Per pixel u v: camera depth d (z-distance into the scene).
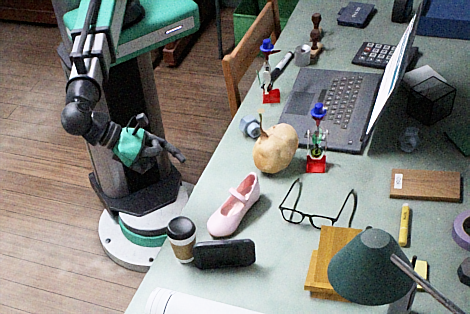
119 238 2.613
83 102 1.453
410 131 1.608
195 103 3.140
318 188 1.609
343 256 0.995
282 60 1.923
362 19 1.983
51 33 3.750
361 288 0.977
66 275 2.602
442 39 1.888
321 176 1.632
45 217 2.826
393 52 1.863
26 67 3.575
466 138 1.618
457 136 1.628
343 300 1.394
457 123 1.668
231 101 1.939
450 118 1.684
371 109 1.723
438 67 1.815
